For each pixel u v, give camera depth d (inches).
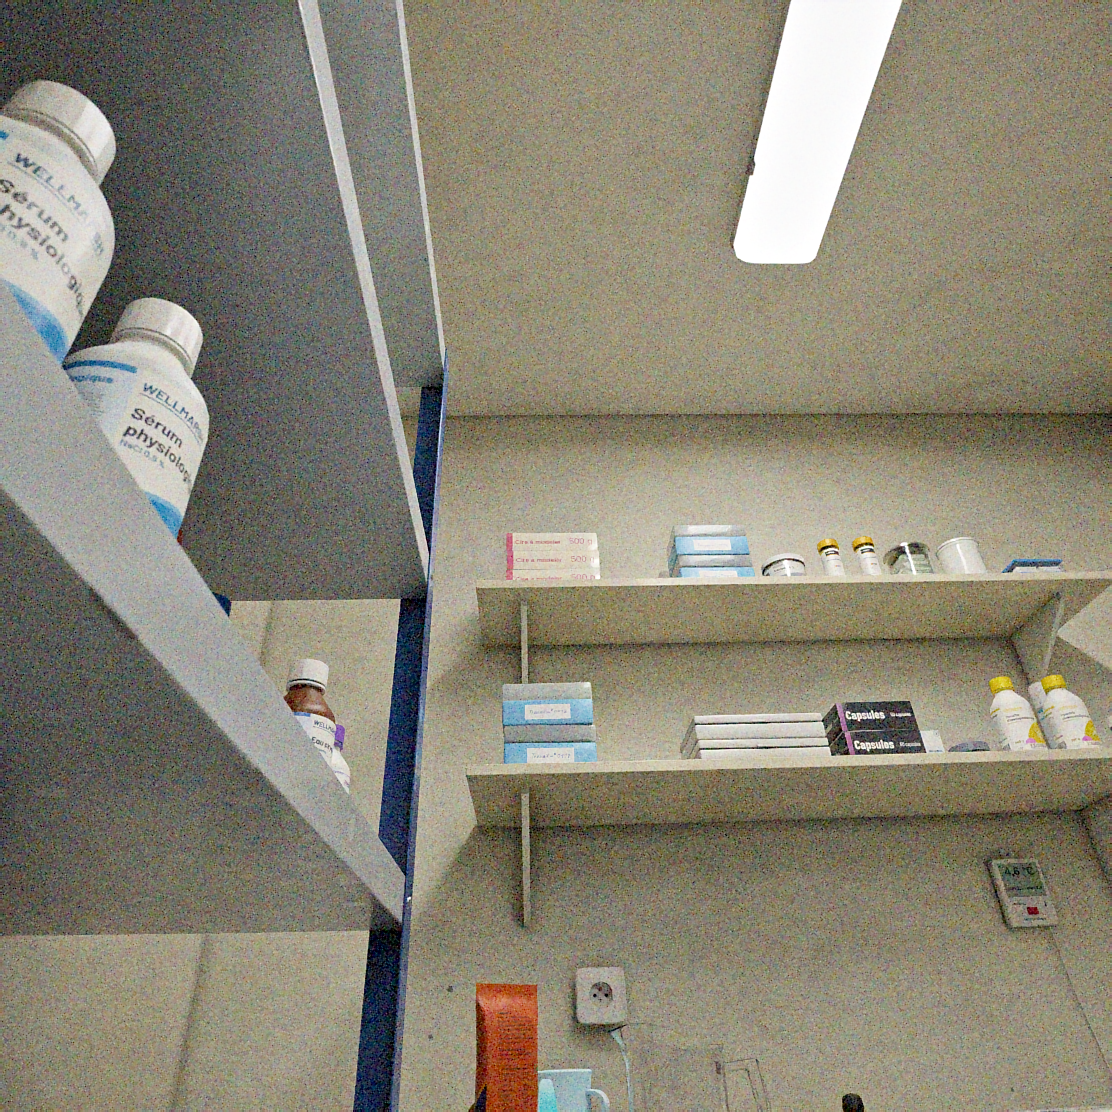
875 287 67.43
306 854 17.74
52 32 15.82
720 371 75.24
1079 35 50.61
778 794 50.87
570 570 58.94
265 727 13.24
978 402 79.73
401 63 29.37
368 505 29.63
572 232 62.22
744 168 58.07
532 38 50.20
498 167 57.50
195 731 11.27
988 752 47.05
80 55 16.22
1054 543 71.51
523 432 78.12
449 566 68.72
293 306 21.86
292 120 17.55
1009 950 51.77
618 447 77.22
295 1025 48.56
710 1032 48.82
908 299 68.59
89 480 7.98
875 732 49.06
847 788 50.26
